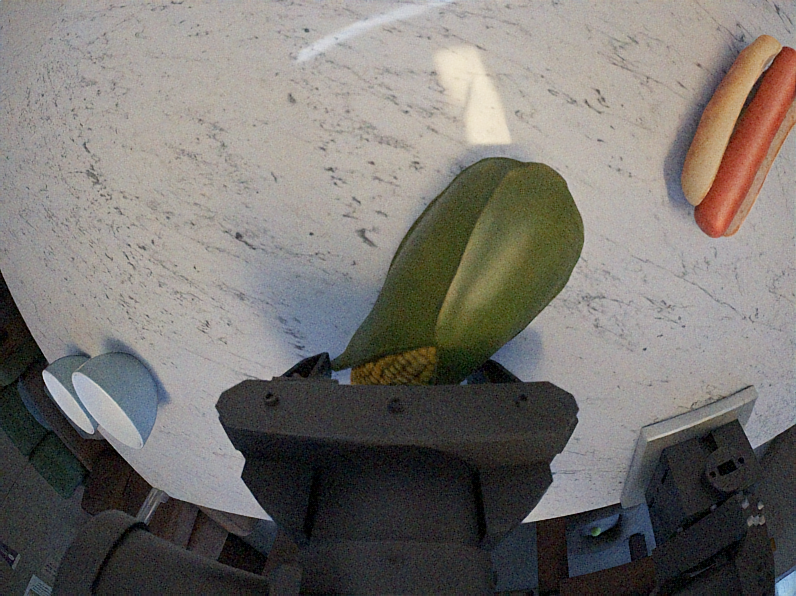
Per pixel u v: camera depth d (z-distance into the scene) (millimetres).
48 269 238
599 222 151
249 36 128
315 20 123
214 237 189
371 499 90
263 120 151
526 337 190
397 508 87
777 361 163
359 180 161
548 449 110
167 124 155
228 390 104
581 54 113
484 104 135
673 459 192
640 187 137
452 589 66
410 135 147
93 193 185
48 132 161
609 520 1567
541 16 108
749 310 152
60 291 249
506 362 201
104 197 185
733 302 153
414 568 69
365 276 187
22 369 1236
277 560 2029
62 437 1135
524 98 130
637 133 125
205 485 385
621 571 757
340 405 101
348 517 87
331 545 78
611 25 101
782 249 125
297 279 194
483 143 144
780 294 139
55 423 1111
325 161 158
